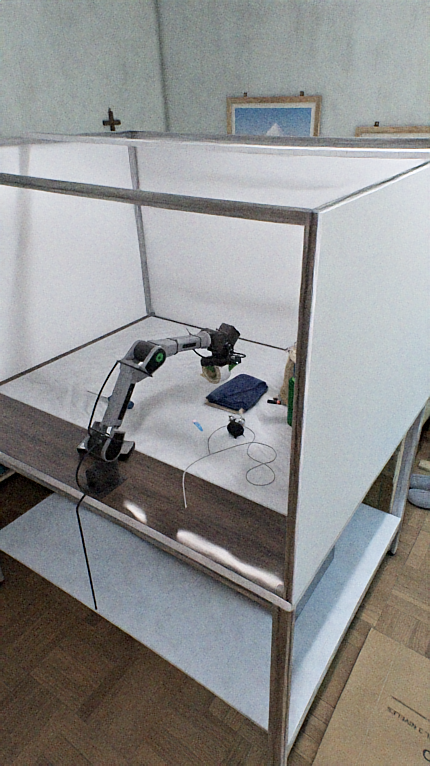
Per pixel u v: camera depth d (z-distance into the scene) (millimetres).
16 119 2574
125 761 1648
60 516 2227
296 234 1948
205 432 1657
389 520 2172
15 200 1843
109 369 2057
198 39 3049
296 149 1284
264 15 2800
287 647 1205
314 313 768
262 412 1757
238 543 1247
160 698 1793
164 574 1946
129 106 3112
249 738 1686
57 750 1684
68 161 1979
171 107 3324
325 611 1801
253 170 1939
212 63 3057
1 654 1952
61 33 2670
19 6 2491
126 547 2065
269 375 1991
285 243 1990
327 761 1631
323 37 2682
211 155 2012
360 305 936
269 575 1165
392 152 1168
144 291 2505
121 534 2126
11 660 1930
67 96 2766
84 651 1945
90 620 2053
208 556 1214
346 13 2592
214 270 2236
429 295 1387
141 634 1740
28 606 2118
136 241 2378
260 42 2861
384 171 1688
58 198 1983
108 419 1375
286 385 1779
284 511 1337
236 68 2989
